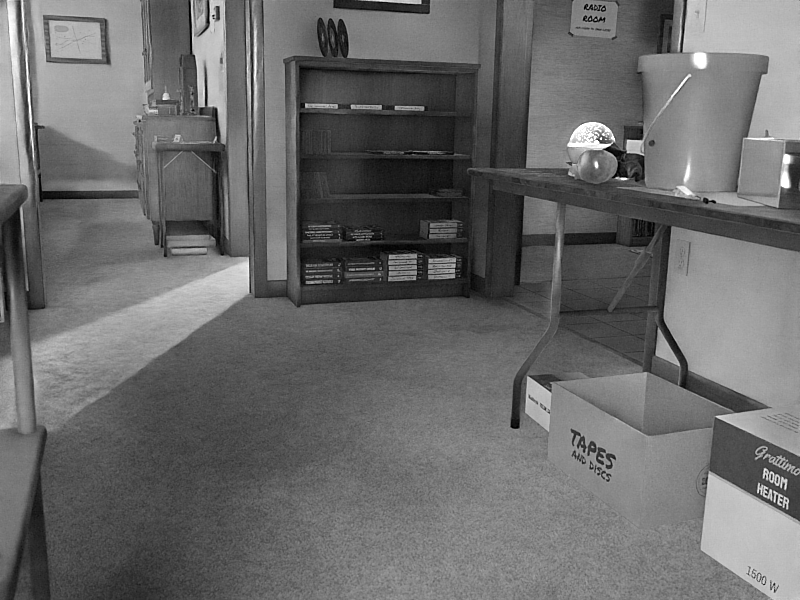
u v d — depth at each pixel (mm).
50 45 8071
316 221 3984
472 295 4240
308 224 3868
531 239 5928
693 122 1676
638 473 1831
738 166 1732
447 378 2878
